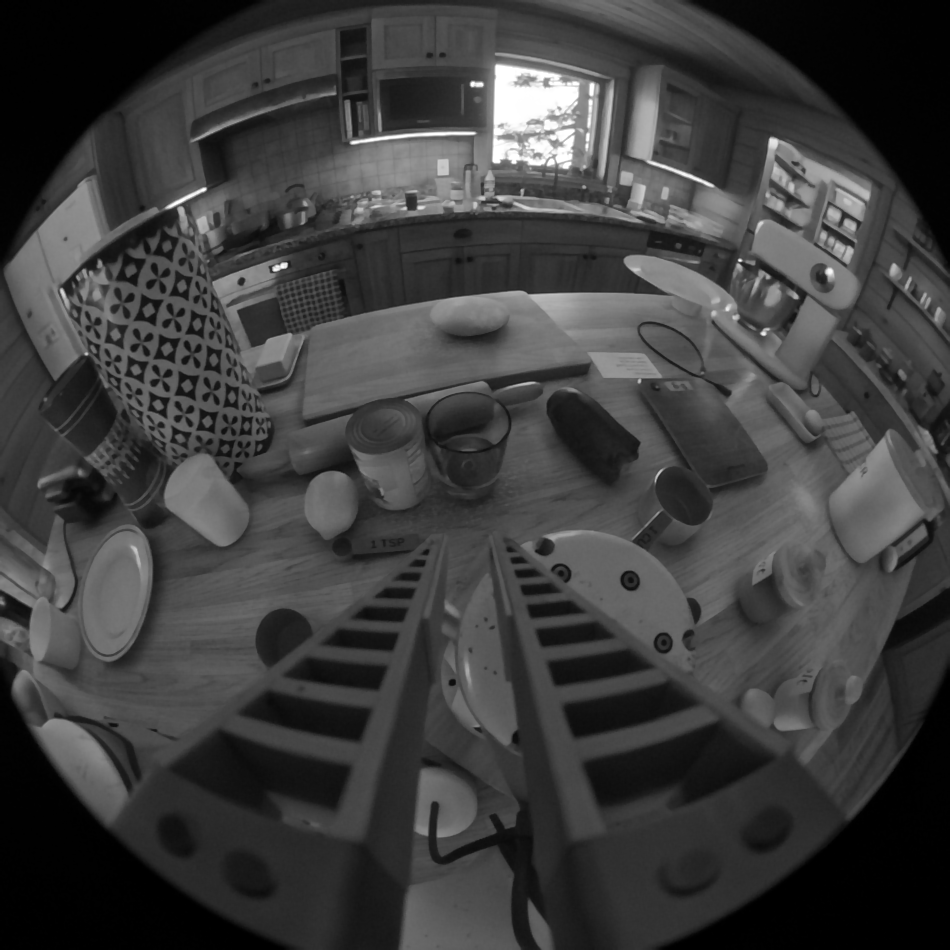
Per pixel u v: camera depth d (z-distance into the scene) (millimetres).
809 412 467
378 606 55
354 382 483
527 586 64
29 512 644
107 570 287
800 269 425
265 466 372
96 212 491
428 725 233
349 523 338
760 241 493
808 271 406
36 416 736
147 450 332
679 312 732
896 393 759
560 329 581
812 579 223
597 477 410
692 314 720
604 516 376
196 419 299
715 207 1768
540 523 372
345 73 862
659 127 1203
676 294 496
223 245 1157
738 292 607
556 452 433
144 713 191
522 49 896
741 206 1527
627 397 504
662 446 443
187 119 561
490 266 1686
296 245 1251
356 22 474
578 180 1798
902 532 210
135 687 208
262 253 1209
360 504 383
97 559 280
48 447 852
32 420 701
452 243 1522
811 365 515
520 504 386
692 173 1491
